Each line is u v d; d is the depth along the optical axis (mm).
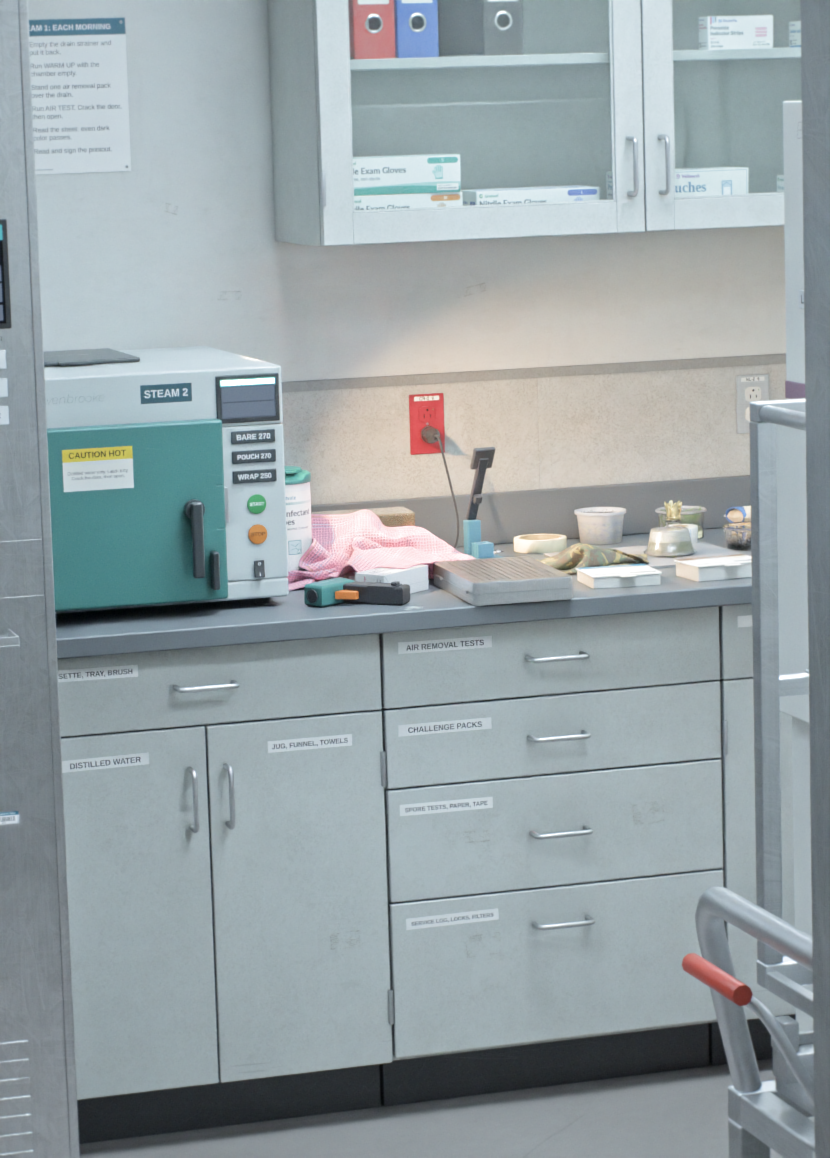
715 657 5878
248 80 6195
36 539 4828
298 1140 5711
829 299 2319
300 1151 5651
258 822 5663
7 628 4832
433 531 6395
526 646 5768
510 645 5759
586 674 5809
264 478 5704
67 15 6079
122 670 5557
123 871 5602
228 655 5610
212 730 5618
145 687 5573
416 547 6098
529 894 5829
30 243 4771
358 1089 5867
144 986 5639
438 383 6378
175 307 6208
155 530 5609
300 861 5694
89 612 5741
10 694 4845
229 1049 5699
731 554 6174
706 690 5881
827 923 2397
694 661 5867
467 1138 5694
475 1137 5698
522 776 5814
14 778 4863
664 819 5888
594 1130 5716
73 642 5480
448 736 5746
